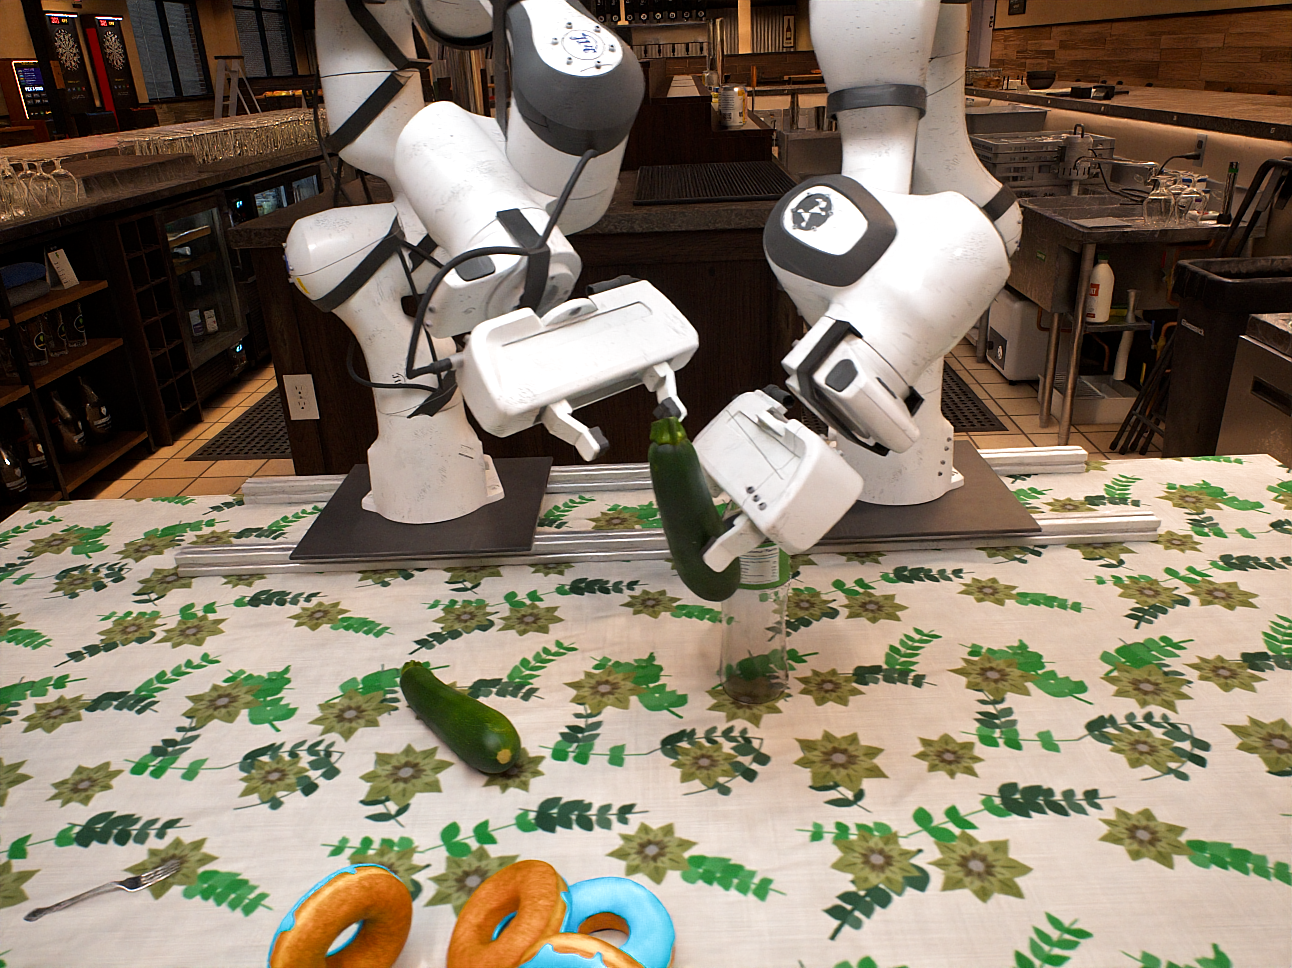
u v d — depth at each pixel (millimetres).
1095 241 3196
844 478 667
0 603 1186
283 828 811
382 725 932
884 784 827
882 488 1241
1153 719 890
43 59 9944
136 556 1287
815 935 690
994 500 1243
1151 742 861
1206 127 3439
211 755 902
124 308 3714
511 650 1041
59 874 775
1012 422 3763
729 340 2318
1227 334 2548
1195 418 2681
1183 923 685
